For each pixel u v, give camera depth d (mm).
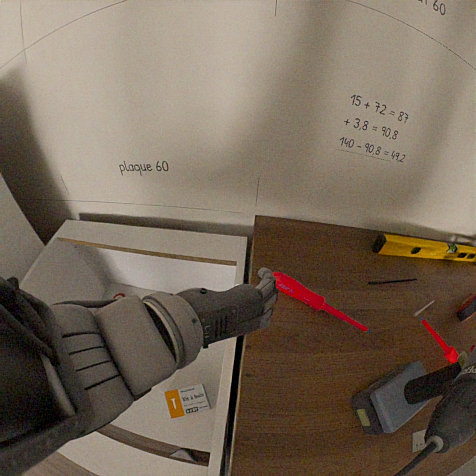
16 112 317
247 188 476
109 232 513
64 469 412
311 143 380
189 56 280
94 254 669
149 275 713
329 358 285
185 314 141
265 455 183
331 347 298
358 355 284
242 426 214
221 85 318
